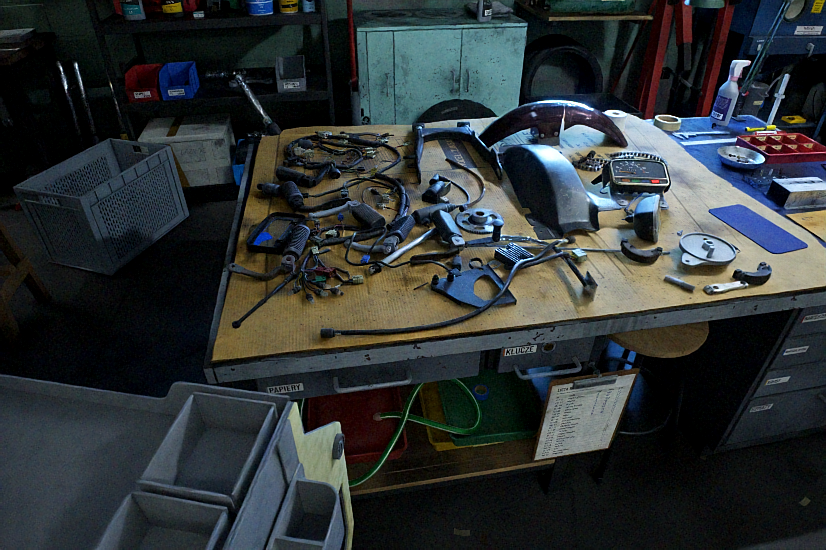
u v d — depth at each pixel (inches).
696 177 63.89
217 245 104.16
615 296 44.74
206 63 126.44
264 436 19.64
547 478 59.78
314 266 47.83
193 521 17.78
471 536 56.78
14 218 113.32
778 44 121.87
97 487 19.86
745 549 55.12
